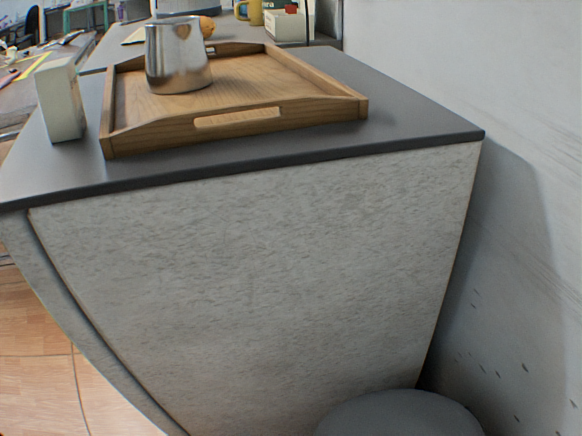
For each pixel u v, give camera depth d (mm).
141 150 420
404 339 703
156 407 635
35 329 1137
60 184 372
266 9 984
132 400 601
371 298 601
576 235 457
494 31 490
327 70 673
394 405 642
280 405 735
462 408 646
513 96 497
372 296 599
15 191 360
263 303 540
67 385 966
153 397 630
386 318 645
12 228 364
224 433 764
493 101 534
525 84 473
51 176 385
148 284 464
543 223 504
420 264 588
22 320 1160
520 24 446
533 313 552
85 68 785
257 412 731
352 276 559
